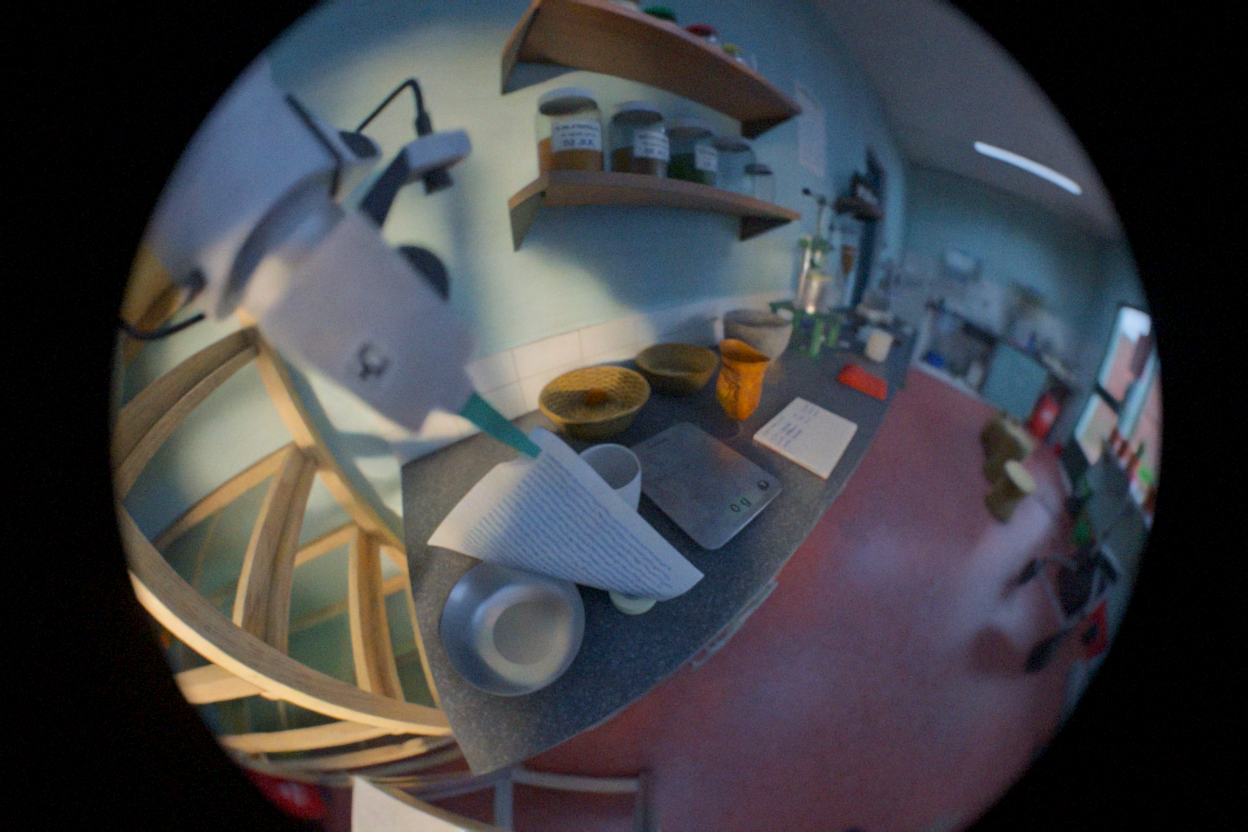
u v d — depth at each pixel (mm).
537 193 301
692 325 804
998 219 1213
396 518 515
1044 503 814
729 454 461
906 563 947
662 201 479
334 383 73
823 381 699
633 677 223
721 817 326
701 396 647
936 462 1438
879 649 683
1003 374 1702
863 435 507
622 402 628
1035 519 773
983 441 1529
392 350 90
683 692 717
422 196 307
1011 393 1650
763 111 447
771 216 602
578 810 367
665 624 270
